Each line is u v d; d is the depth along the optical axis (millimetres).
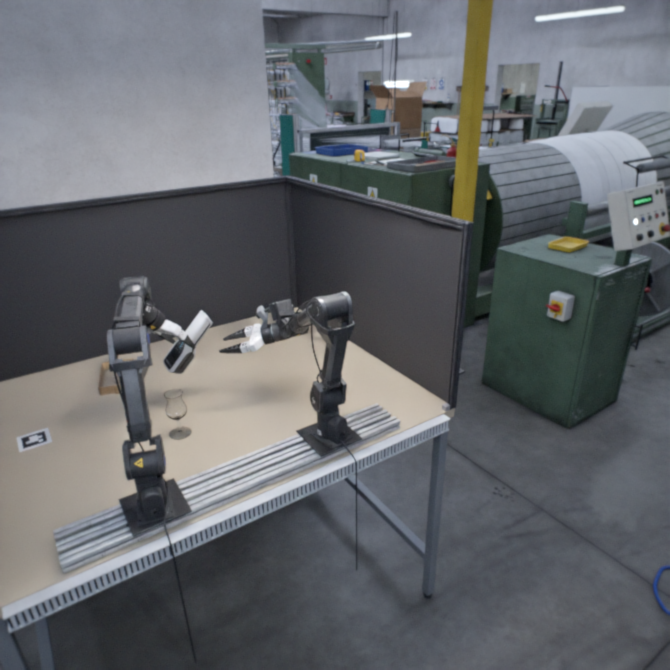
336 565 2191
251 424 1617
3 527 1258
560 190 4257
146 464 1185
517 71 16086
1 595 1088
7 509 1311
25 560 1168
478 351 3887
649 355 3776
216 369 1935
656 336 4048
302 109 9488
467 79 2832
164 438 1562
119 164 1933
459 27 12448
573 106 6966
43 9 1655
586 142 4668
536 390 3114
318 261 2176
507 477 2652
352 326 1295
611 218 2553
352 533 2345
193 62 1957
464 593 2059
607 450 2827
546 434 2965
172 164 2040
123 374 1153
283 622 1964
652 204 2593
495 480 2635
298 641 1896
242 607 2024
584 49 10234
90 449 1522
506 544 2271
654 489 2553
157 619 1986
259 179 2143
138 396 1167
